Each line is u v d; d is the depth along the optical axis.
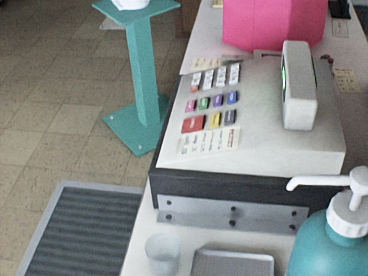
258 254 0.817
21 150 2.465
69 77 3.057
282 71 0.921
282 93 0.900
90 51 3.339
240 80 0.994
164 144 0.908
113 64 3.165
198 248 0.835
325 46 1.458
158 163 0.869
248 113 0.886
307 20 1.334
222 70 1.046
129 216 2.061
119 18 1.969
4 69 3.206
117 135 2.529
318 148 0.777
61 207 2.117
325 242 0.566
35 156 2.420
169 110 1.020
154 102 2.483
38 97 2.881
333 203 0.549
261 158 0.811
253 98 0.920
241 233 0.877
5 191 2.214
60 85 2.982
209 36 1.537
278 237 0.864
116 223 2.030
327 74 0.965
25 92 2.938
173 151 0.878
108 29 3.624
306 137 0.801
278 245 0.849
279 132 0.815
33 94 2.913
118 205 2.118
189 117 0.952
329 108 0.867
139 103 2.488
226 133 0.861
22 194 2.195
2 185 2.249
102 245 1.935
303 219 0.878
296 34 1.313
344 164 1.015
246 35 1.400
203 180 0.848
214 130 0.882
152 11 2.011
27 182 2.262
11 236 1.984
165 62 3.152
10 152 2.455
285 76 0.845
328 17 1.638
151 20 3.718
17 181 2.270
